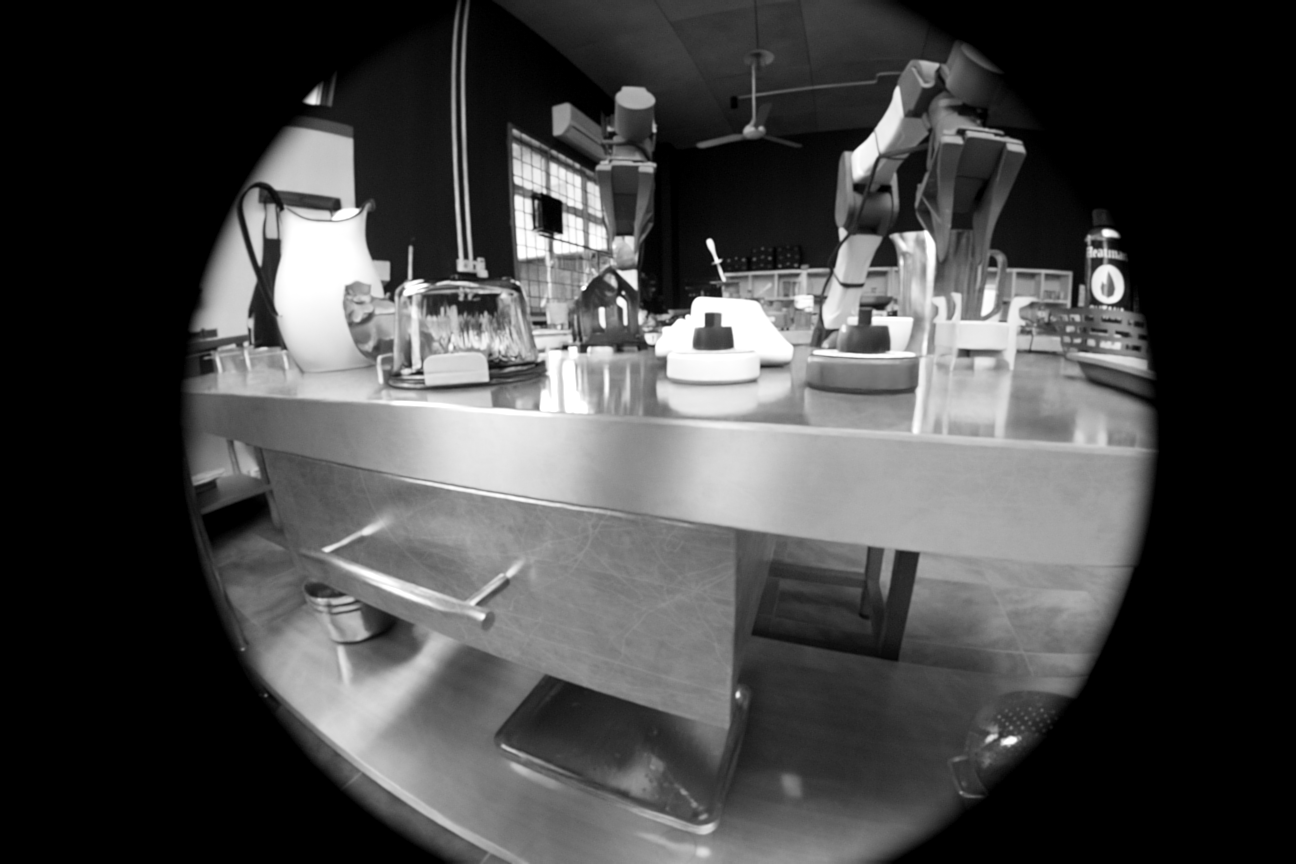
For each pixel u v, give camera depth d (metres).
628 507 0.222
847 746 0.611
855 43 3.737
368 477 0.309
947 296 0.489
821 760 0.592
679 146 6.671
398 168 2.563
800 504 0.189
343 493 0.329
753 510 0.198
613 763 0.588
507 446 0.242
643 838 0.489
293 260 0.493
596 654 0.266
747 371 0.314
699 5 3.286
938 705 0.666
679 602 0.233
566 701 0.702
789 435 0.184
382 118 2.378
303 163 1.972
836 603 1.271
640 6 3.288
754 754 0.611
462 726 0.656
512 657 0.298
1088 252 0.452
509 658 0.299
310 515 0.361
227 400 0.375
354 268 0.535
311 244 0.498
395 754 0.588
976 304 0.490
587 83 4.494
